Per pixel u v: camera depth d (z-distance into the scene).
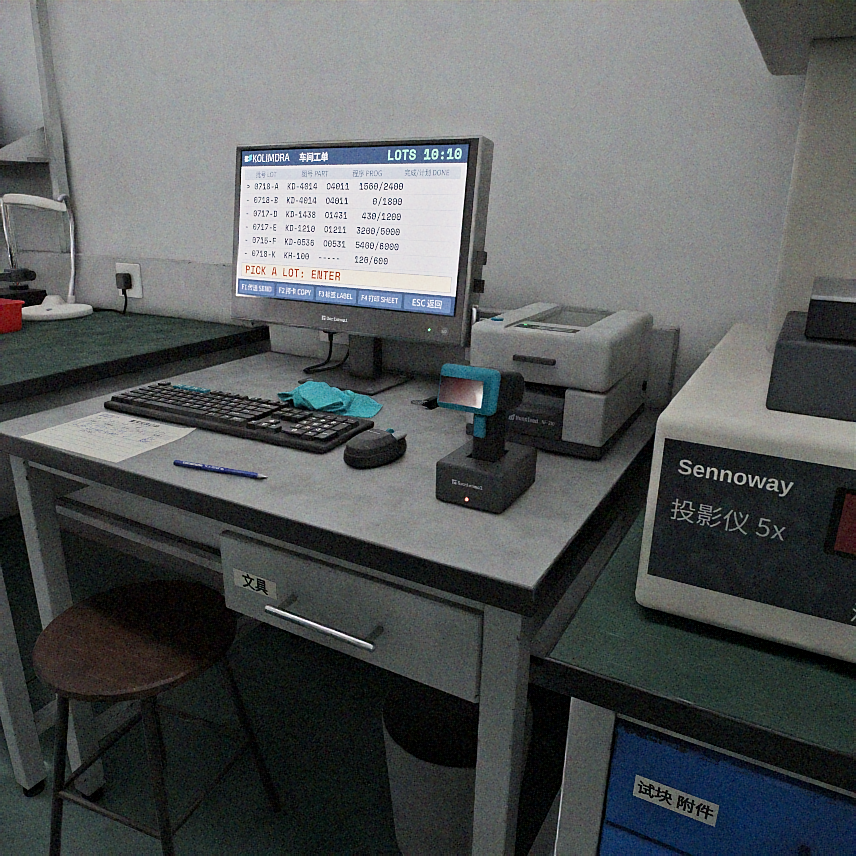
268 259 1.302
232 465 0.912
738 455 0.554
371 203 1.178
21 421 1.076
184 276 1.657
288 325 1.303
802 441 0.529
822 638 0.559
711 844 0.582
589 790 0.630
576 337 0.909
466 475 0.783
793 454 0.534
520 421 0.979
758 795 0.548
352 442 0.914
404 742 1.265
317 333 1.504
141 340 1.444
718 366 0.750
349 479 0.873
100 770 1.281
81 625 1.069
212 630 1.065
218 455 0.947
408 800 1.110
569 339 0.913
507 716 0.718
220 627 1.073
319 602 0.811
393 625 0.763
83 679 0.949
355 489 0.843
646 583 0.624
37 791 1.294
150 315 1.751
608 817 0.627
